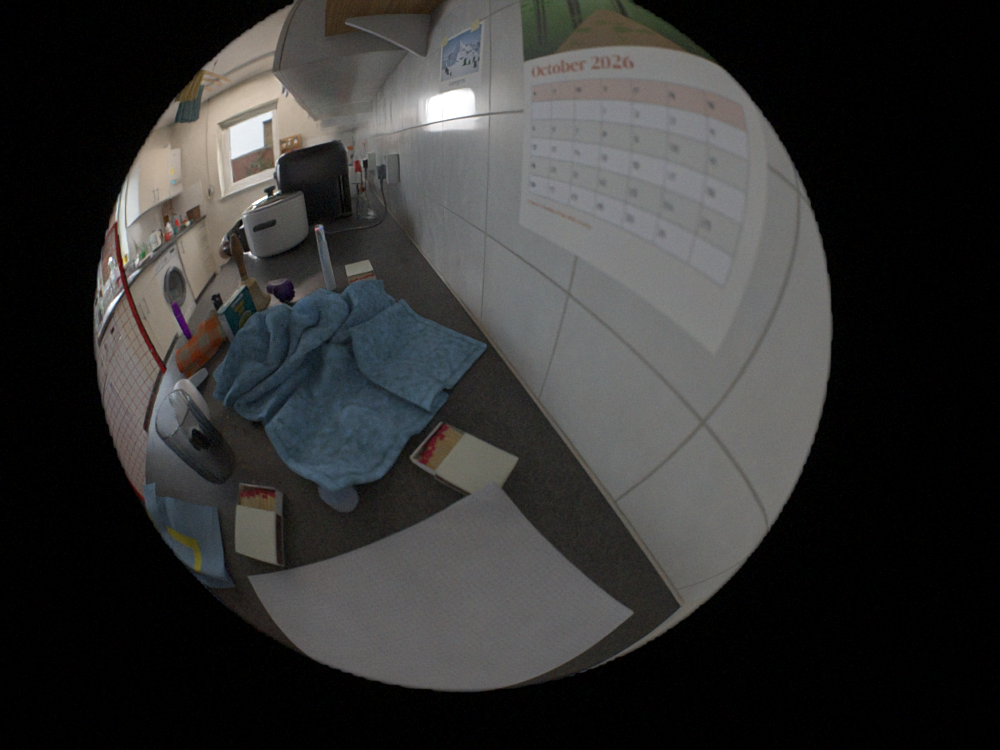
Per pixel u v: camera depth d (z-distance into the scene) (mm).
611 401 199
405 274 544
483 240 343
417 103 425
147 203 1010
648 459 163
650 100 89
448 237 455
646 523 159
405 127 536
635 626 75
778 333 64
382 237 717
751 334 82
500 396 316
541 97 167
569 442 261
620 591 122
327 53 305
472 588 148
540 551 174
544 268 246
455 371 341
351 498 196
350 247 670
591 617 106
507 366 354
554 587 142
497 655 84
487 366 354
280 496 192
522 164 226
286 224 623
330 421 271
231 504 169
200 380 286
